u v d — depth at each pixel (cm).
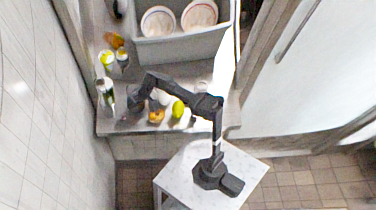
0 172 54.0
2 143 55.5
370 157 203.8
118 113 124.6
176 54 130.3
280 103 152.3
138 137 168.7
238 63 126.0
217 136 91.5
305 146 203.0
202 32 120.0
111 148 181.7
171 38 120.4
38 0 87.1
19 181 60.3
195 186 117.3
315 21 116.3
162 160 201.3
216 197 114.8
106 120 123.3
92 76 120.0
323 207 190.5
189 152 124.4
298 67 131.8
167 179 119.2
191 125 120.4
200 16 138.5
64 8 94.5
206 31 120.0
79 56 107.3
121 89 130.2
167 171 120.9
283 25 106.7
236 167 120.2
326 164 203.7
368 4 118.6
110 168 177.1
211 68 132.8
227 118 121.0
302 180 199.5
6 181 55.6
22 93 65.7
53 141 80.8
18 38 69.9
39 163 70.6
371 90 158.2
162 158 198.4
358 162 202.9
